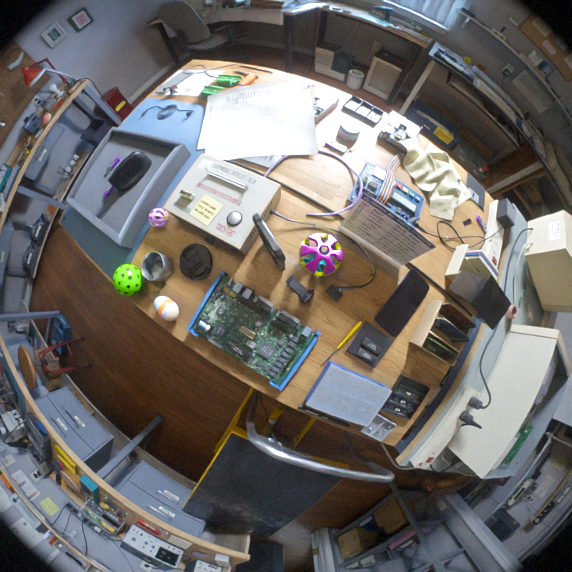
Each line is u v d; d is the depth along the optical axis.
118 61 0.715
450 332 0.390
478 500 0.644
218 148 0.437
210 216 0.368
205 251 0.423
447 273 0.423
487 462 0.219
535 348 0.270
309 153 0.433
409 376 0.423
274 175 0.439
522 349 0.314
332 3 0.532
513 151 0.890
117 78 0.873
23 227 0.863
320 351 0.426
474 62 0.482
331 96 0.422
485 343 0.386
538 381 0.217
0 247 0.493
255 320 0.413
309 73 1.261
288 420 1.161
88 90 0.545
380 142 0.445
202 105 0.450
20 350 0.572
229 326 0.412
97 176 0.407
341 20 0.731
